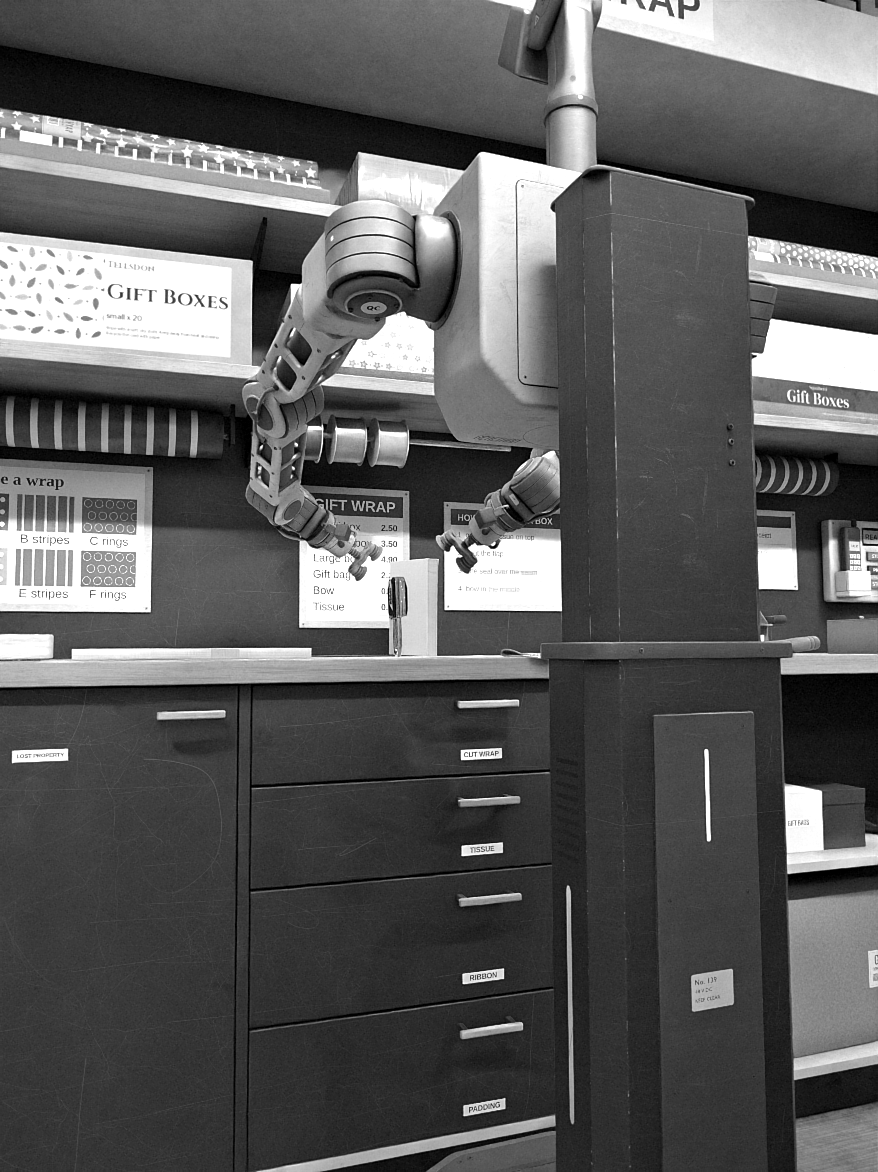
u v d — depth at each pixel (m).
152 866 1.366
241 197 1.625
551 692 0.881
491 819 1.547
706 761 0.836
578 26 1.080
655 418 0.864
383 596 1.939
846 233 2.433
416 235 0.991
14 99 1.773
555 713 0.873
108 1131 1.321
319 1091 1.422
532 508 1.388
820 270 2.055
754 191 2.343
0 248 1.522
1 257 1.522
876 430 2.062
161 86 1.868
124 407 1.692
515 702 1.533
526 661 1.567
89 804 1.344
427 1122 1.474
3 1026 1.287
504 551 2.038
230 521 1.851
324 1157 1.423
